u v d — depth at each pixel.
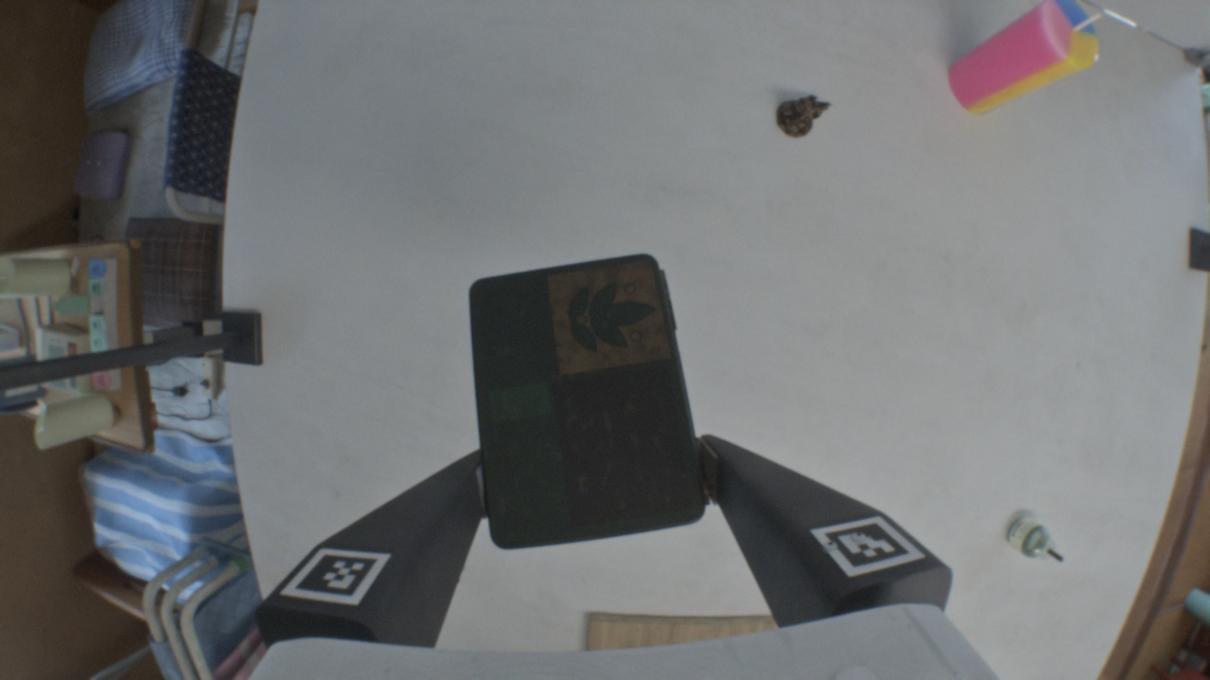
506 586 0.465
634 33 0.406
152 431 0.631
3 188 0.757
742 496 0.108
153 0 0.809
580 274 0.151
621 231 0.424
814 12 0.390
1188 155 0.353
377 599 0.065
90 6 0.867
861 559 0.066
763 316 0.422
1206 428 1.154
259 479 0.478
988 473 0.418
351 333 0.451
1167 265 0.373
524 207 0.428
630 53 0.408
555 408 0.138
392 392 0.453
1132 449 0.398
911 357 0.415
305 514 0.477
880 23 0.385
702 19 0.400
